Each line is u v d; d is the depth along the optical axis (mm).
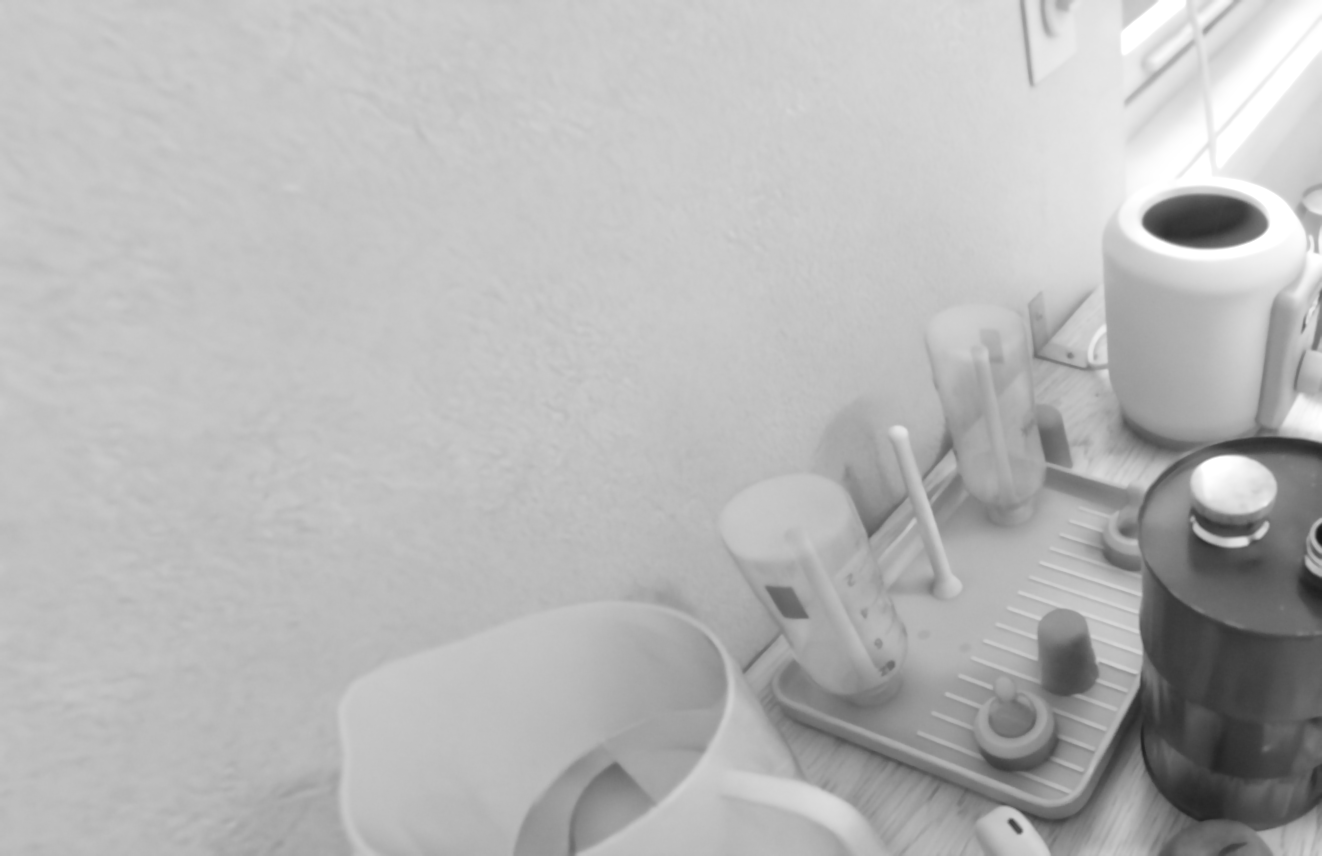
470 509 325
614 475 374
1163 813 418
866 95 441
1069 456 591
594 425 359
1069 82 618
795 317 442
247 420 263
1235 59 1055
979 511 546
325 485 284
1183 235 561
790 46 391
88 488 241
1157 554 304
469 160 292
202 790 283
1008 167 579
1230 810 395
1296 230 509
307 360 270
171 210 238
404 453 300
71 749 255
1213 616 279
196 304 247
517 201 308
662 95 344
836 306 467
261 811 299
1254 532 306
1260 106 978
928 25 468
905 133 476
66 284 227
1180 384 537
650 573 409
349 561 296
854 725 424
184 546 260
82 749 257
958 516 543
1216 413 556
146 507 251
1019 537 531
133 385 241
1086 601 498
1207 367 525
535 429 337
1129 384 561
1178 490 326
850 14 417
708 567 441
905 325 528
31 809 253
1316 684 305
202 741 279
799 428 470
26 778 250
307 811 311
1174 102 974
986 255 587
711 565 443
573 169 322
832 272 456
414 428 301
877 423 533
